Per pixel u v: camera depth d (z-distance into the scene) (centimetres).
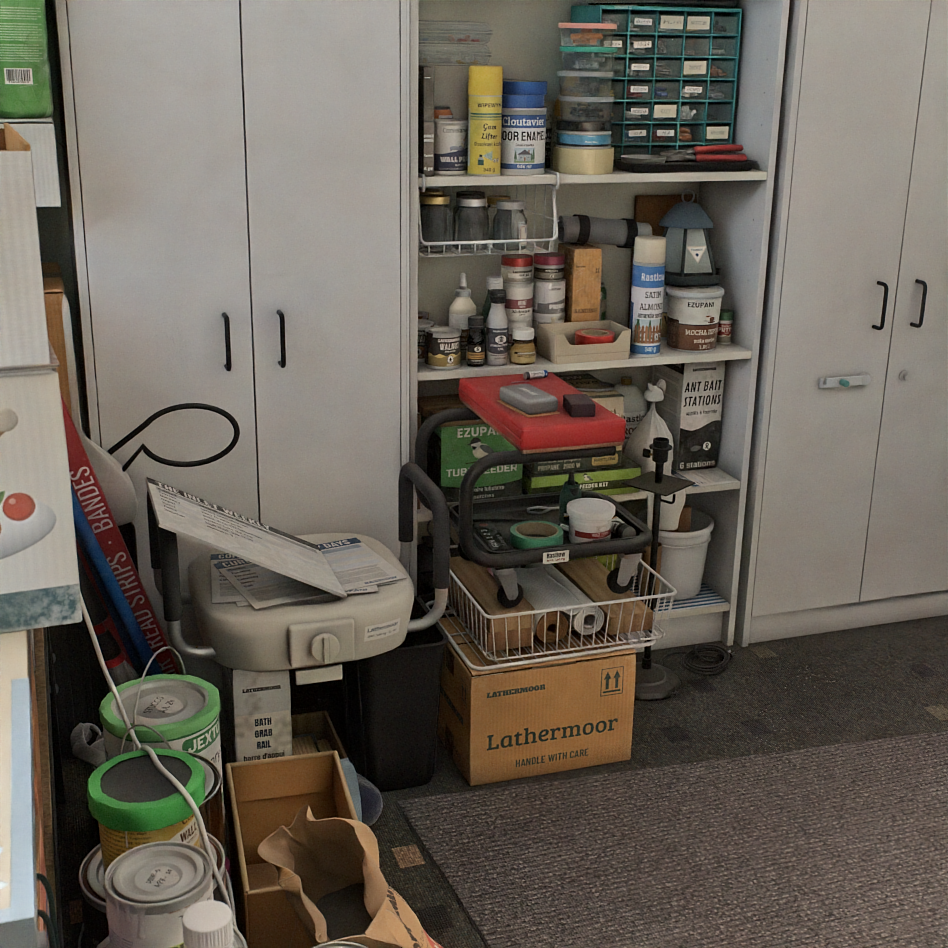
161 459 232.8
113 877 131.4
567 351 262.0
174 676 196.9
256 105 226.2
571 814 231.3
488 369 257.6
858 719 266.6
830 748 254.5
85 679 244.9
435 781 241.7
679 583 293.8
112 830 145.0
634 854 220.3
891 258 278.3
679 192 290.4
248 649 213.7
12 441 102.8
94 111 218.0
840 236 272.5
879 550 301.8
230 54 222.2
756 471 284.6
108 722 183.7
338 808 208.9
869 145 268.1
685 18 262.5
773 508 288.4
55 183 211.1
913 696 276.5
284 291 237.8
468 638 246.0
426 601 265.7
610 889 211.1
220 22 220.1
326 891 175.4
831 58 259.2
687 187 290.6
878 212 273.7
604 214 286.1
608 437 228.0
